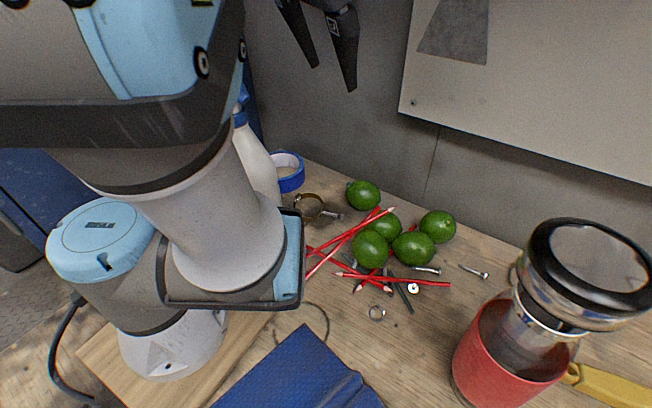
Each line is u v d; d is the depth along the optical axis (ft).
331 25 1.146
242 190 0.628
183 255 0.770
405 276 1.608
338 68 1.736
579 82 1.115
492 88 1.287
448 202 1.824
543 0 1.046
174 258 0.826
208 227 0.599
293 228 0.950
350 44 1.170
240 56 0.422
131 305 0.959
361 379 1.205
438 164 1.717
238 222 0.657
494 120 1.355
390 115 1.717
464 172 1.653
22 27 0.247
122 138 0.326
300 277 0.959
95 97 0.290
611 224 1.386
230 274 0.770
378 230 1.657
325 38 1.675
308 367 1.298
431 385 1.255
